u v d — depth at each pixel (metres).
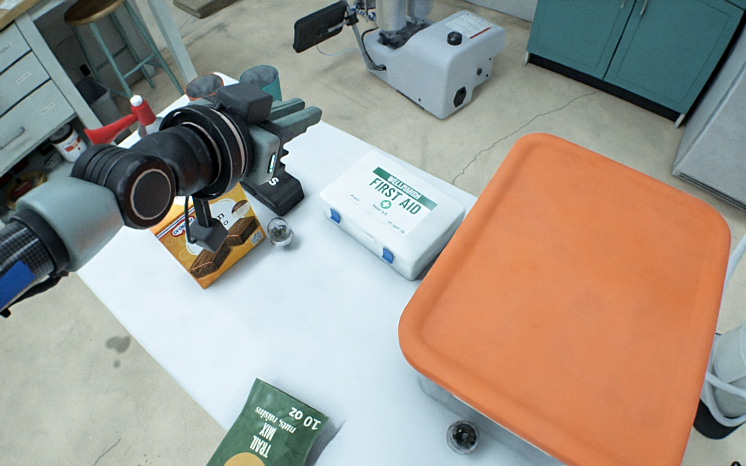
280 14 2.664
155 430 1.268
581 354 0.392
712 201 1.645
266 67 0.863
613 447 0.343
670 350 0.387
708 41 1.499
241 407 0.595
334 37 2.454
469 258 0.458
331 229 0.763
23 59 1.323
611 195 0.496
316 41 1.903
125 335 1.457
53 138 1.674
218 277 0.719
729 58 1.485
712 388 1.111
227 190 0.289
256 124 0.315
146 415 1.295
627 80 1.869
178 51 1.880
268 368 0.626
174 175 0.242
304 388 0.606
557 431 0.352
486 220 0.485
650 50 1.696
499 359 0.395
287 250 0.742
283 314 0.674
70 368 1.392
